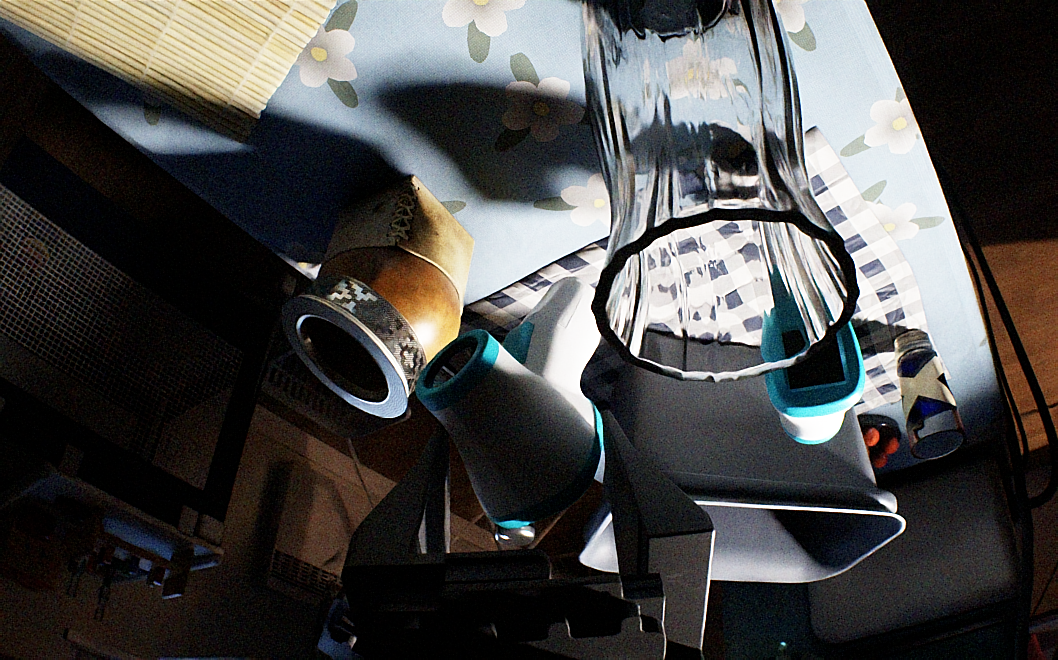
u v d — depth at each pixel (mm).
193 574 1985
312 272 487
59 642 1553
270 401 2395
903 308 481
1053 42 1164
